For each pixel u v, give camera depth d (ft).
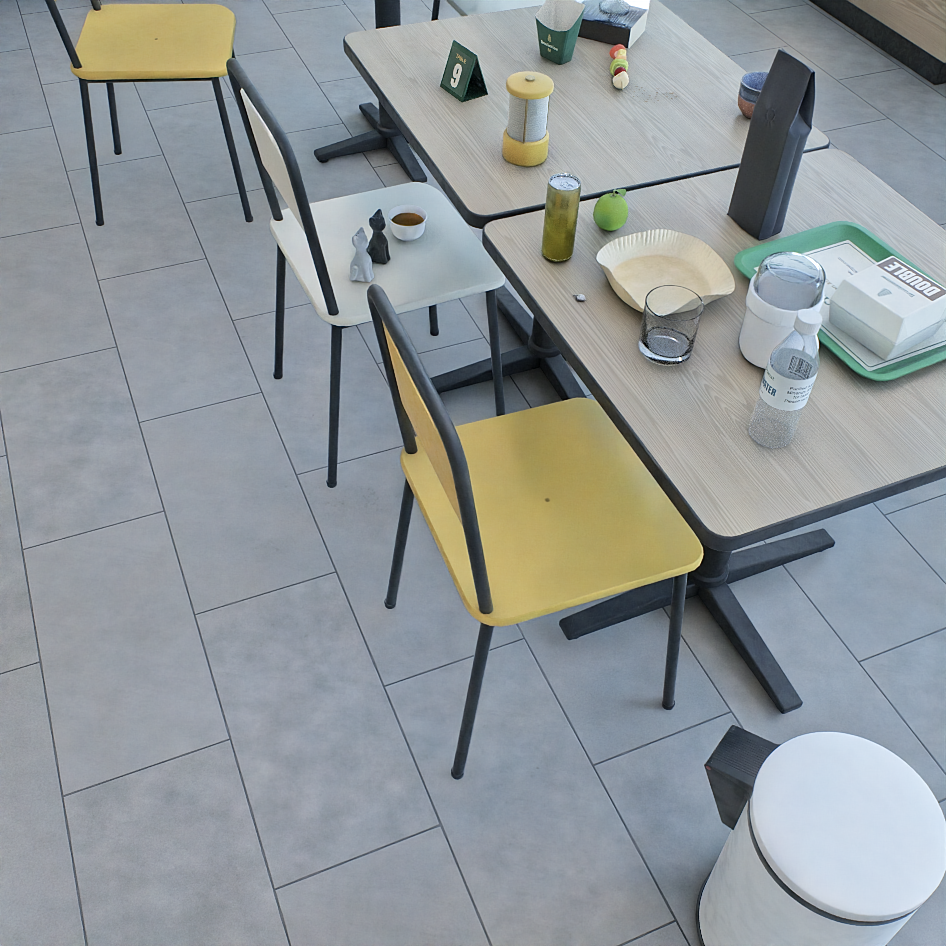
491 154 6.273
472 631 6.851
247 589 7.024
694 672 6.690
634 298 5.337
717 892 5.187
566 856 5.833
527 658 6.721
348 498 7.617
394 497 7.638
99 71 8.810
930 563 7.377
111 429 8.023
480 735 6.332
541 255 5.573
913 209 6.007
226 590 7.013
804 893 4.351
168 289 9.247
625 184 6.090
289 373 8.534
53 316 8.936
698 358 5.030
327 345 8.793
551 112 6.653
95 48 9.121
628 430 4.694
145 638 6.730
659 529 5.538
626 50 7.300
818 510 4.383
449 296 6.880
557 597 5.187
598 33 7.336
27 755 6.144
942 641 6.920
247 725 6.326
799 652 6.822
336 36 12.824
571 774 6.175
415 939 5.498
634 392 4.847
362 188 10.483
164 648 6.683
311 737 6.285
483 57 7.153
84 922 5.502
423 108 6.634
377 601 6.992
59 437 7.946
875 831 4.490
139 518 7.421
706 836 5.940
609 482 5.761
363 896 5.644
